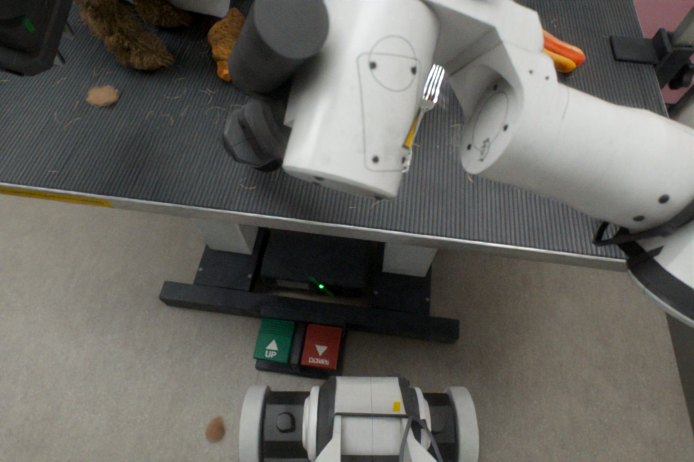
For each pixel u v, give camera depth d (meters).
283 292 1.383
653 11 1.113
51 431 1.180
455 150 0.613
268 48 0.184
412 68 0.208
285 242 1.332
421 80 0.217
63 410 1.206
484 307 1.369
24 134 0.615
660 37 0.701
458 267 1.435
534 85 0.219
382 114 0.204
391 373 1.267
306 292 1.385
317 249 1.322
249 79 0.237
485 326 1.339
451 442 0.990
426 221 0.555
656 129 0.239
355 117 0.201
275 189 0.576
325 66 0.208
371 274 1.418
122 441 1.170
